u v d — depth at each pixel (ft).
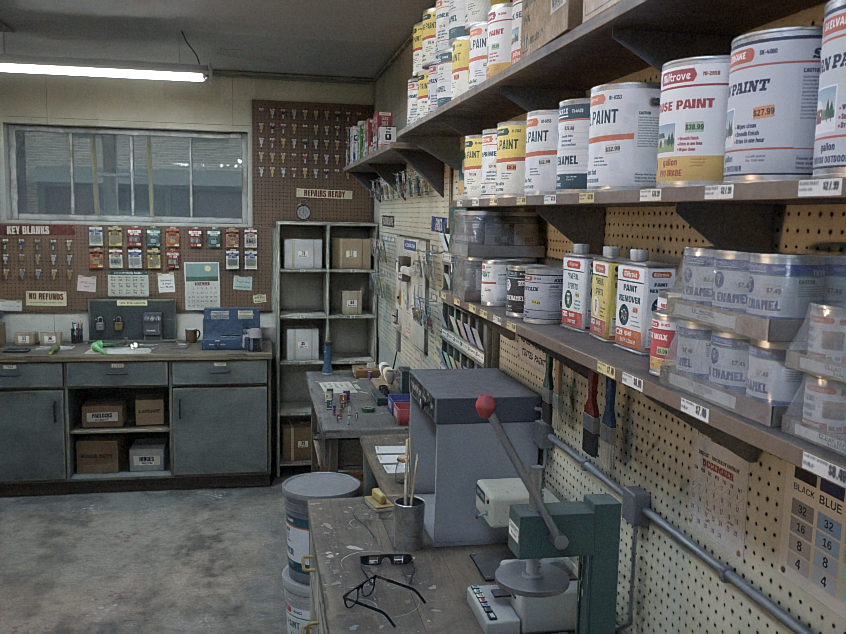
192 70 15.148
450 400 7.738
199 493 18.149
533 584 5.232
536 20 5.669
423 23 9.958
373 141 14.045
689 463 5.283
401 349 16.009
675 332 4.208
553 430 7.726
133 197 19.547
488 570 7.350
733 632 4.795
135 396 19.635
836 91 2.993
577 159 5.700
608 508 5.298
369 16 13.666
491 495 7.175
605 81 6.432
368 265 19.282
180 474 18.170
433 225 12.965
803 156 3.495
